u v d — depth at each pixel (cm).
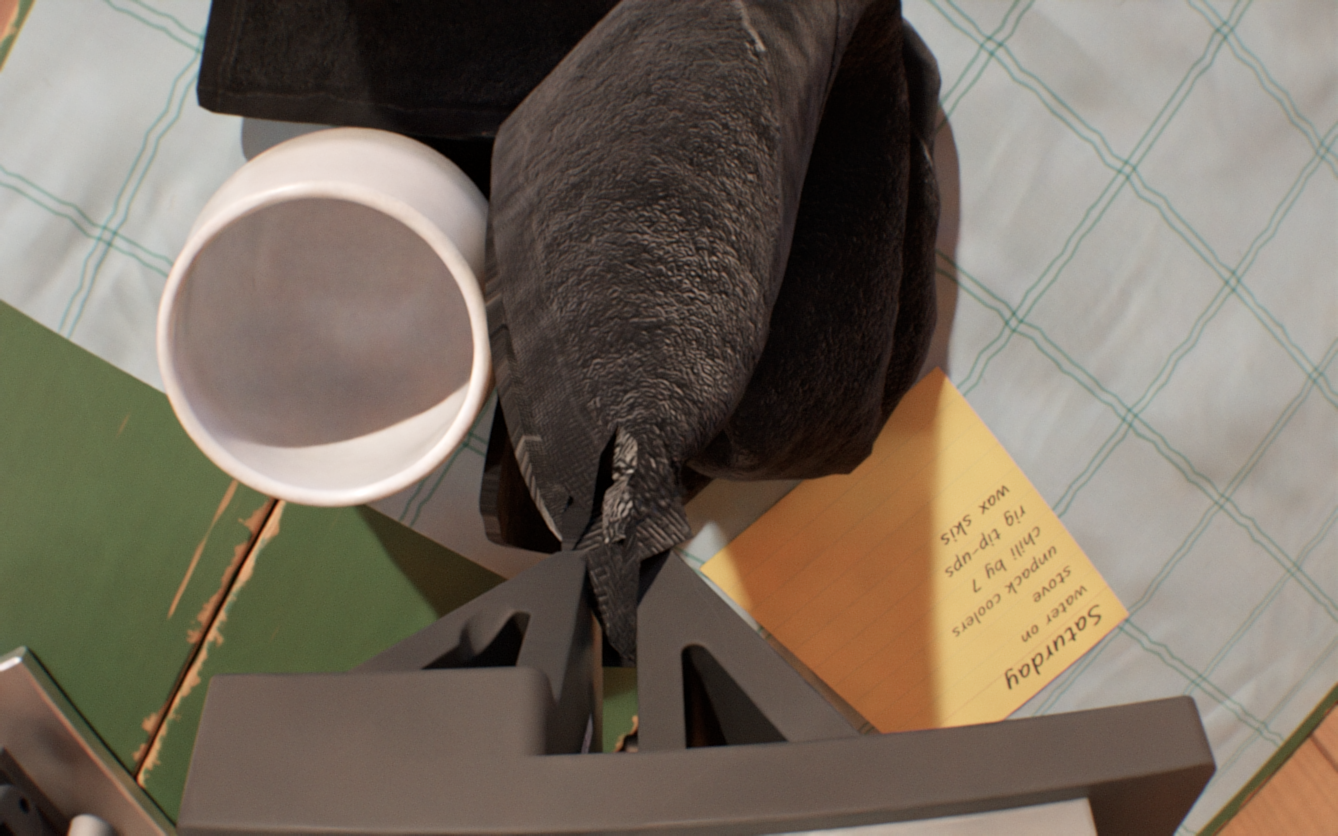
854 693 38.9
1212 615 40.0
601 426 14.7
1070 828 7.9
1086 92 30.2
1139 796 8.2
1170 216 32.3
